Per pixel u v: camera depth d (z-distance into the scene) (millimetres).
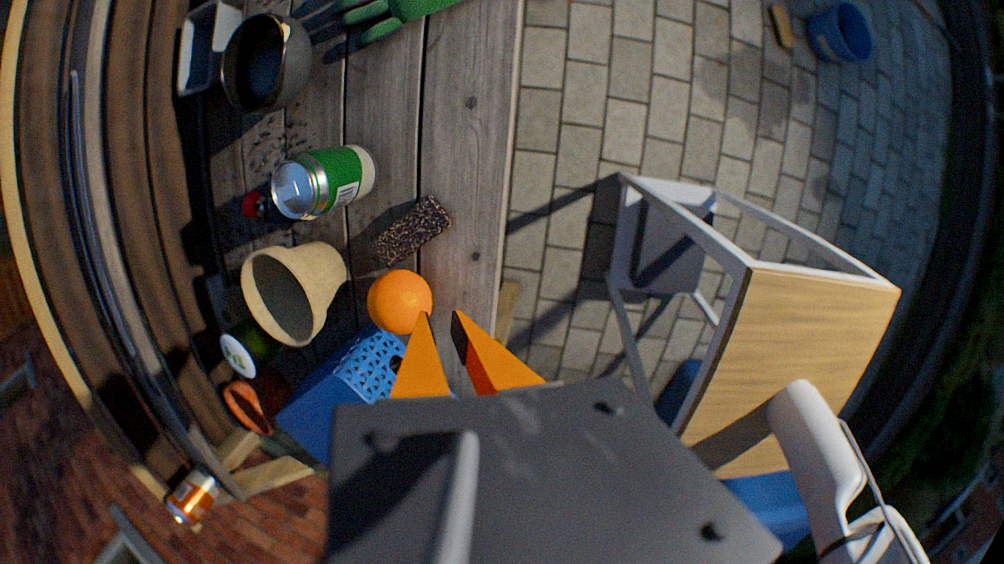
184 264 433
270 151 386
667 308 1294
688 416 394
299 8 301
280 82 273
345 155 306
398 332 365
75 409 850
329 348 505
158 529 625
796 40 716
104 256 204
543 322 1445
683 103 979
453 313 189
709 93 936
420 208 361
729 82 896
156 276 373
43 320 139
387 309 349
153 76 281
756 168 988
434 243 391
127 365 307
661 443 80
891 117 626
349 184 306
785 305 296
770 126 907
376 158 364
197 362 468
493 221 366
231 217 451
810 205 961
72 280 209
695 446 405
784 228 564
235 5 306
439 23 290
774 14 682
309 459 551
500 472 70
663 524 54
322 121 358
